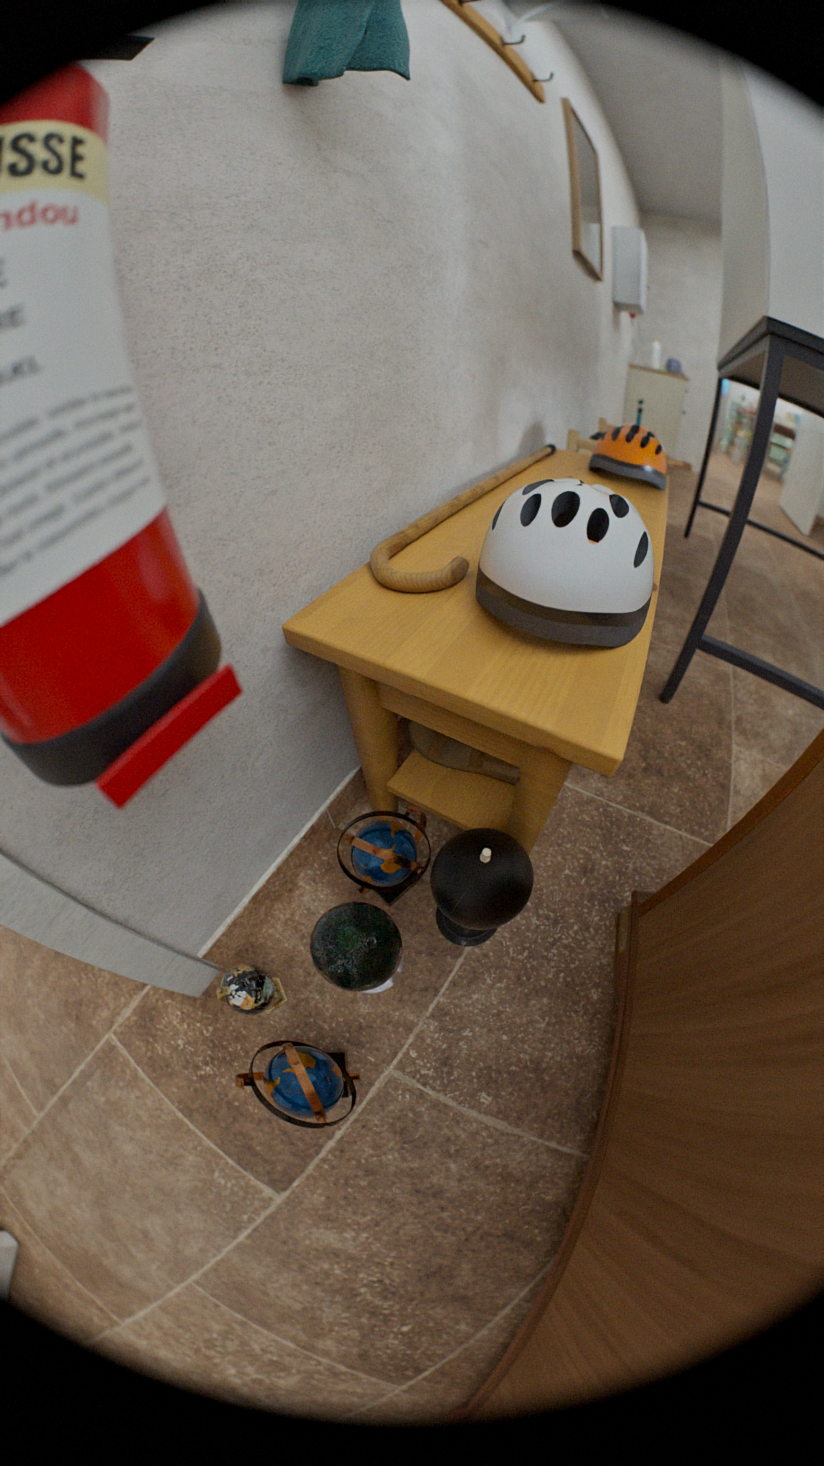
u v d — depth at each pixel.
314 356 0.322
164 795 0.382
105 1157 0.254
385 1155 0.343
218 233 0.163
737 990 0.222
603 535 0.315
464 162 0.259
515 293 0.563
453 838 0.483
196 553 0.324
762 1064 0.146
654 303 1.963
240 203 0.152
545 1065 0.430
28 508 0.089
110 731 0.153
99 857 0.320
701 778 0.755
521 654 0.372
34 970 0.482
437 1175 0.316
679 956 0.343
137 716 0.162
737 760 0.774
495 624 0.406
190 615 0.188
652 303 1.973
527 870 0.441
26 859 0.243
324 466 0.411
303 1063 0.347
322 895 0.651
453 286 0.422
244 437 0.310
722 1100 0.160
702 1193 0.098
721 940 0.278
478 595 0.420
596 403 1.479
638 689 0.334
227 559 0.357
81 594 0.121
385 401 0.441
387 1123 0.382
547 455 0.937
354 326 0.338
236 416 0.291
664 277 1.726
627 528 0.314
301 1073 0.329
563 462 0.912
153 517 0.149
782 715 0.853
